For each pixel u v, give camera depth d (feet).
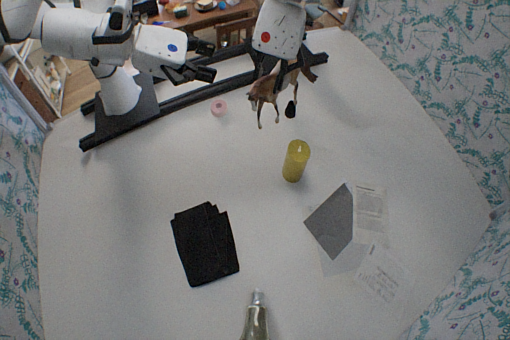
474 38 1.980
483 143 2.313
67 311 1.813
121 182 2.512
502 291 1.054
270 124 2.914
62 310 1.810
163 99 3.119
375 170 2.627
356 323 1.858
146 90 2.998
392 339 1.757
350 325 1.854
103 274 2.027
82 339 1.708
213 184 2.519
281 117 2.972
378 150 2.767
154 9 5.667
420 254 2.134
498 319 0.883
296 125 2.915
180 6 5.555
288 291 2.020
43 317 1.744
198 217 2.274
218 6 5.883
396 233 2.258
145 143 2.766
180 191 2.475
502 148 2.038
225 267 2.056
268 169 2.613
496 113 2.011
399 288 1.982
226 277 2.077
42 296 1.844
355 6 3.712
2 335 1.159
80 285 1.952
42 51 7.994
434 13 2.389
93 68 2.222
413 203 2.421
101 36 1.010
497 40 1.692
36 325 1.613
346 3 10.398
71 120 2.978
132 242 2.198
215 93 3.090
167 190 2.477
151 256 2.143
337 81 3.355
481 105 2.198
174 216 2.304
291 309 1.944
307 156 2.208
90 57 1.126
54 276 1.961
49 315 1.765
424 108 3.177
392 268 2.081
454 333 1.167
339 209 2.390
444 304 1.641
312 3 10.931
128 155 2.683
